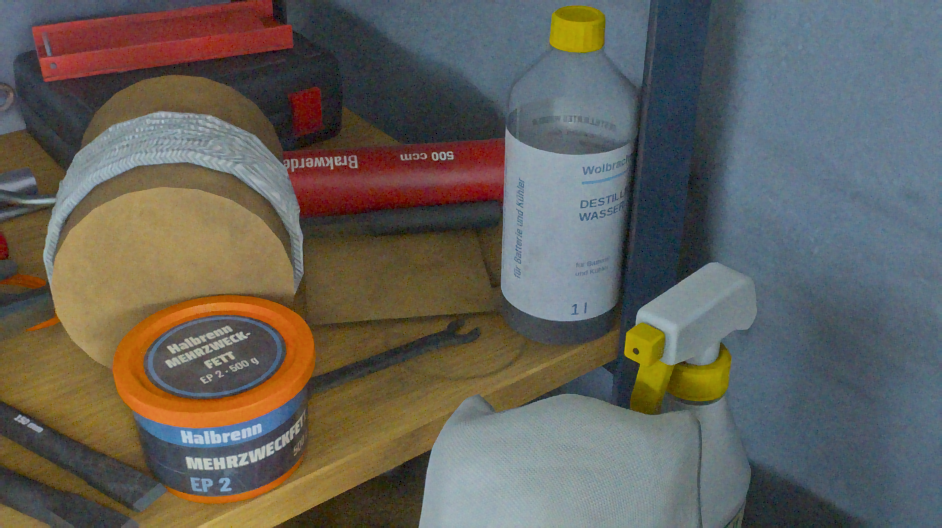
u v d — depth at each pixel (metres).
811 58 0.768
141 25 1.071
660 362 0.537
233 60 1.051
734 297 0.552
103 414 0.763
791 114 0.797
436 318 0.859
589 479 0.475
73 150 0.978
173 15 1.090
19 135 1.103
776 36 0.786
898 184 0.745
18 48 1.088
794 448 0.904
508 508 0.466
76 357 0.814
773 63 0.796
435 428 0.770
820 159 0.789
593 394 1.103
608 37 0.924
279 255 0.737
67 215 0.730
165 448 0.673
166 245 0.719
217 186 0.716
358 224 0.933
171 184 0.702
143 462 0.724
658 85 0.744
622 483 0.481
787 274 0.848
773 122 0.813
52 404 0.770
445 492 0.492
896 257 0.764
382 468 0.755
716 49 0.834
